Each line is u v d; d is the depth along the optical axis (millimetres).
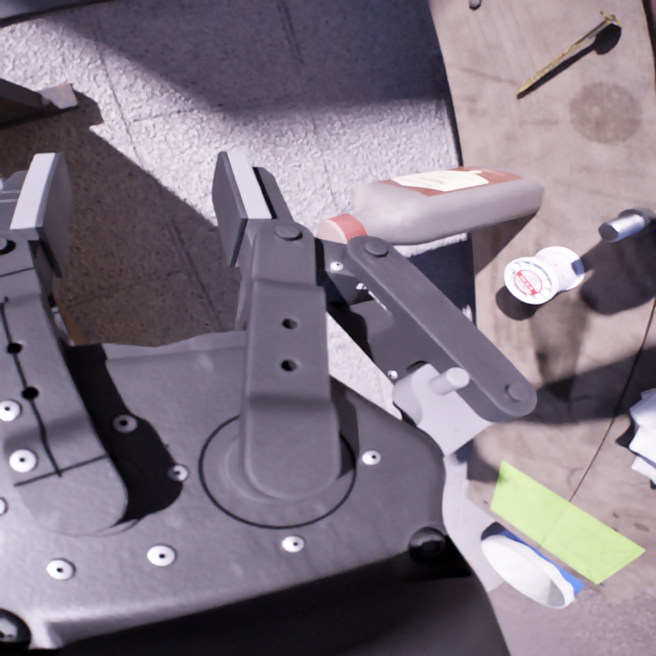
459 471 1024
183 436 54
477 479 784
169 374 59
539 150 326
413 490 59
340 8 357
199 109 364
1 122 265
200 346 65
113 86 313
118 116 330
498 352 80
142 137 352
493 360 78
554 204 349
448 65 340
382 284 82
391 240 302
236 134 394
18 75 262
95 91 306
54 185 77
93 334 424
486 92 329
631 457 400
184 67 331
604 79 229
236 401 60
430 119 490
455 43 313
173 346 63
